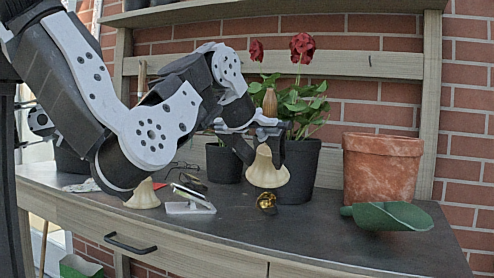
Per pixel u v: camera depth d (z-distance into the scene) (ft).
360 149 2.264
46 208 2.610
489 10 2.533
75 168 2.937
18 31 0.818
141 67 3.803
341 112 3.226
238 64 1.581
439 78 2.623
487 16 2.548
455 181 2.792
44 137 1.684
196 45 3.882
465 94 2.707
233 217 2.093
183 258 1.960
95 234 2.310
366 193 2.279
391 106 3.017
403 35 2.916
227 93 1.656
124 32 4.102
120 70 4.156
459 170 2.771
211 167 3.037
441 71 2.790
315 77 3.314
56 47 0.868
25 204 2.789
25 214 2.982
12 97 1.263
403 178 2.199
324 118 3.303
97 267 4.631
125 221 2.153
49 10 0.876
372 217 1.721
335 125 3.260
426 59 2.659
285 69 3.231
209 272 1.886
